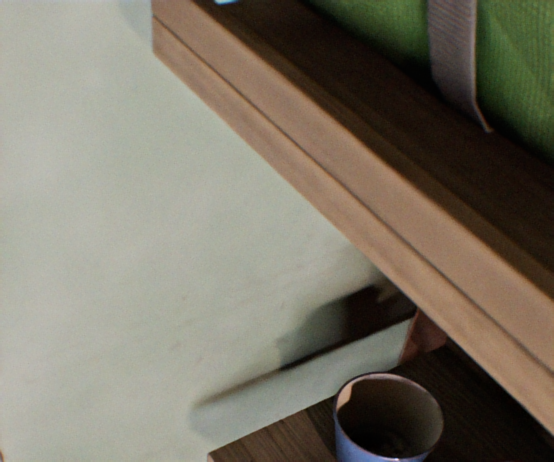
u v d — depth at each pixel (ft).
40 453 2.010
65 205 1.521
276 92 0.948
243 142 1.670
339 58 1.119
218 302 1.997
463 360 2.449
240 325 2.119
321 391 2.640
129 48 1.368
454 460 2.198
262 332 2.201
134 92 1.435
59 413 1.943
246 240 1.893
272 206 1.862
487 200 0.920
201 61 1.077
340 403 2.054
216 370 2.202
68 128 1.409
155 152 1.556
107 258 1.678
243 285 2.007
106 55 1.353
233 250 1.891
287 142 0.969
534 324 0.731
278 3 1.220
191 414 2.285
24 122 1.352
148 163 1.565
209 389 2.248
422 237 0.820
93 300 1.741
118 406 2.060
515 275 0.730
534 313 0.726
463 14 0.849
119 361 1.936
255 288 2.044
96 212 1.576
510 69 0.862
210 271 1.897
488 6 0.824
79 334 1.790
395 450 2.191
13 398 1.812
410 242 0.840
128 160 1.532
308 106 0.903
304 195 0.982
